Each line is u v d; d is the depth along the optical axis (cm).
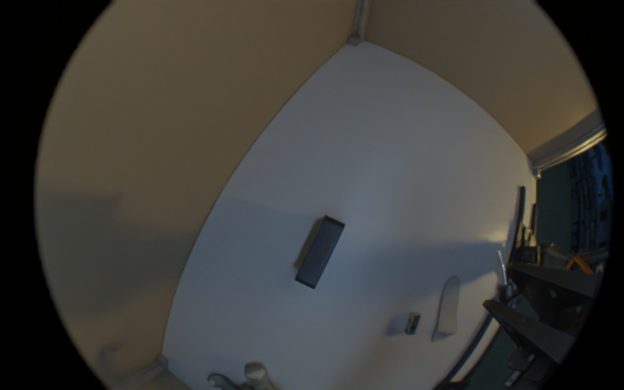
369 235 37.4
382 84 46.0
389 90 45.6
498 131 45.0
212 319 32.4
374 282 35.4
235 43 18.7
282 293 34.7
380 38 47.6
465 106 46.2
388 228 37.7
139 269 19.8
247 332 32.3
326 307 34.2
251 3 14.3
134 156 14.1
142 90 10.7
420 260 36.3
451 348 30.5
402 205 38.8
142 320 20.3
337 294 34.8
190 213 31.2
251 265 35.7
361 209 38.5
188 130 21.7
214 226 37.2
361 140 41.8
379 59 48.9
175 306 32.3
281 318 33.4
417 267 35.9
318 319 33.6
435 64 45.3
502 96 35.5
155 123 15.3
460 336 31.2
